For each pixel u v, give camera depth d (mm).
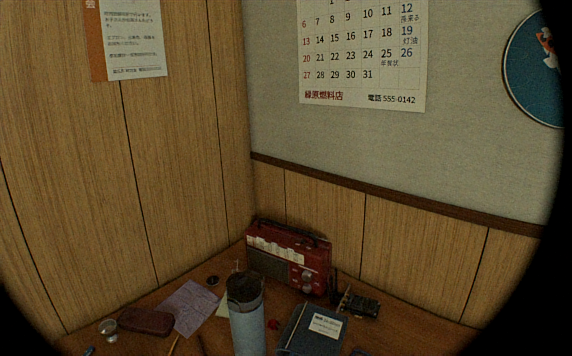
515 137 488
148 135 801
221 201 1033
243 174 1100
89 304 709
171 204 881
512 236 509
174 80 841
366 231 793
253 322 534
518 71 458
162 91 817
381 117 699
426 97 609
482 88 520
